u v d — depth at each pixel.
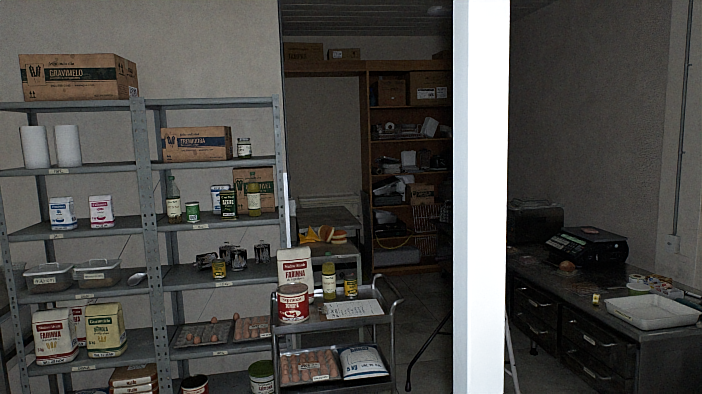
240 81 2.777
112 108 2.644
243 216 2.580
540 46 4.373
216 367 2.997
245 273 2.598
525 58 4.642
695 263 2.756
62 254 2.737
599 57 3.596
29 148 2.270
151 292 2.408
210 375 2.958
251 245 2.926
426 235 5.264
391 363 2.148
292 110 5.272
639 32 3.193
